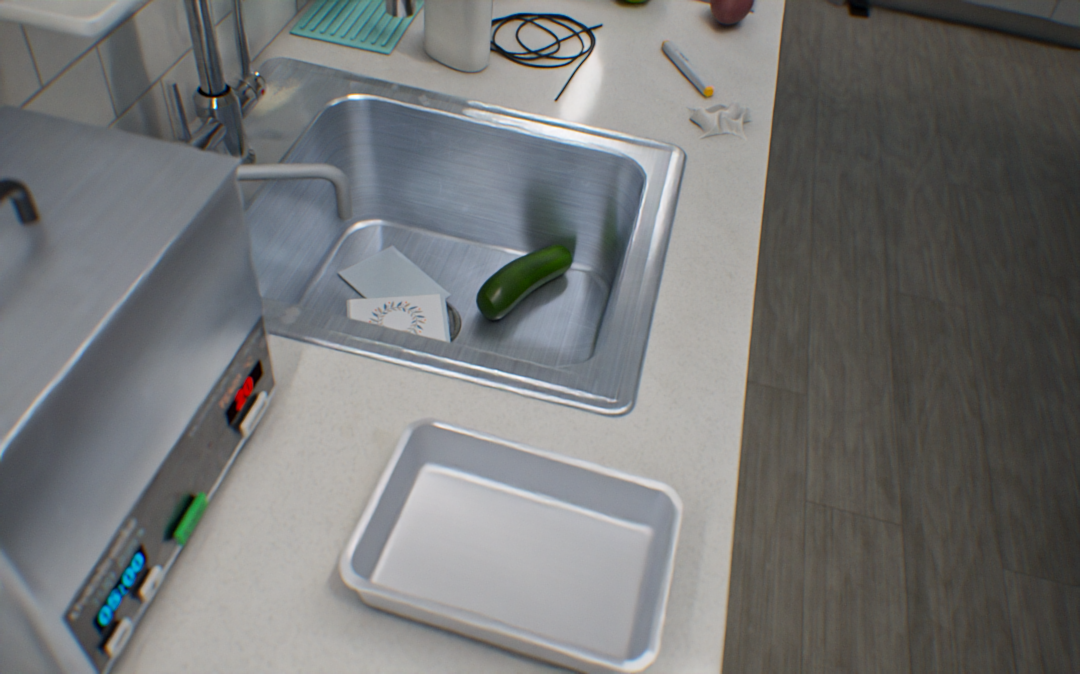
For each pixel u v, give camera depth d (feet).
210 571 1.979
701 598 2.049
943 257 7.737
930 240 7.886
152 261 1.584
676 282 2.795
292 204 3.141
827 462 6.059
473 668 1.885
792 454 6.076
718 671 1.934
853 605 5.334
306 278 3.367
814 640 5.154
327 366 2.417
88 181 1.717
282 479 2.158
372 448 2.245
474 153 3.393
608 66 3.680
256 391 2.148
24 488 1.358
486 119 3.311
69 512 1.494
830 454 6.110
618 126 3.380
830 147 8.773
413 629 1.931
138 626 1.878
